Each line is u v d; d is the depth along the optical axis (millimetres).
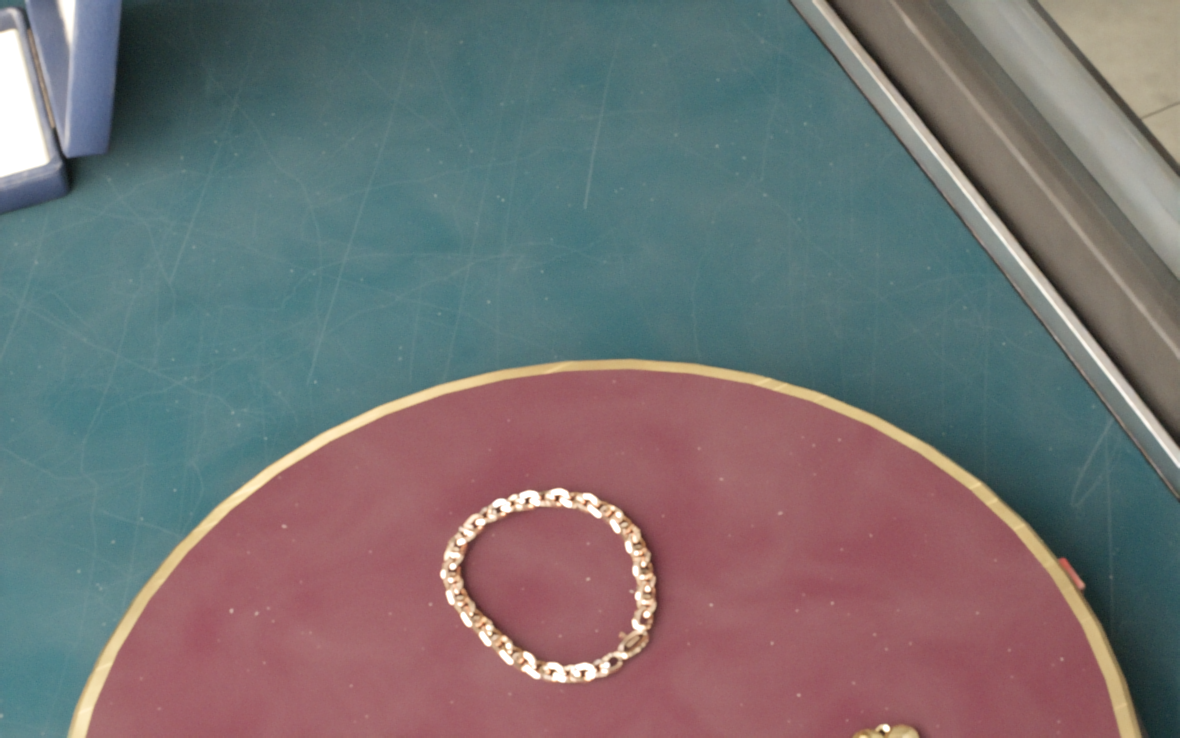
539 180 948
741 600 774
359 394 893
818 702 751
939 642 761
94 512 869
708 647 765
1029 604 767
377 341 907
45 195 953
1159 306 840
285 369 902
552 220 936
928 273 911
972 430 869
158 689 767
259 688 765
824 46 982
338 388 895
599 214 936
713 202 937
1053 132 889
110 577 853
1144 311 840
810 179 941
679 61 981
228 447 883
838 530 787
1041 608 766
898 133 951
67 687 828
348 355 904
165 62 997
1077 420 868
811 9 983
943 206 929
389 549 793
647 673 760
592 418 818
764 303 907
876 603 770
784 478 800
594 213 937
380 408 827
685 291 912
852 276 912
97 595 849
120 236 944
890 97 945
